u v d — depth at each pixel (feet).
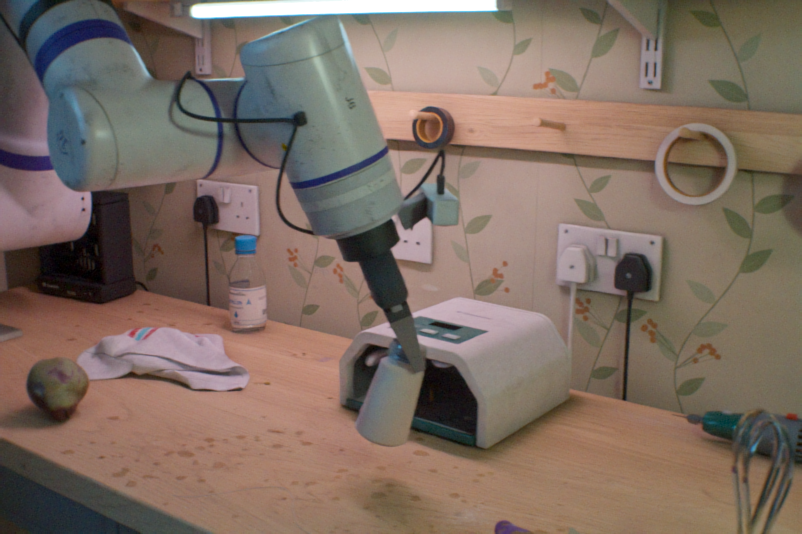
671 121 3.676
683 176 3.751
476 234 4.383
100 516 3.449
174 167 2.846
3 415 3.705
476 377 3.401
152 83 2.835
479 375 3.418
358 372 3.855
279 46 2.636
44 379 3.621
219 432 3.583
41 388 3.615
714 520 2.905
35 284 5.763
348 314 4.940
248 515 2.947
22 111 4.349
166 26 5.316
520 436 3.563
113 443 3.466
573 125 3.927
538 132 4.029
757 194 3.589
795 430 3.260
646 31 3.579
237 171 3.063
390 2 3.703
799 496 3.049
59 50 2.795
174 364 4.149
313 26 2.655
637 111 3.750
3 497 3.876
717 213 3.698
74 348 4.550
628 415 3.762
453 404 3.799
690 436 3.551
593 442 3.505
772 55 3.447
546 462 3.338
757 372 3.727
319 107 2.693
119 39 2.871
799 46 3.381
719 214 3.694
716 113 3.564
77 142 2.646
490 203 4.306
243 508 2.992
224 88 2.957
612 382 4.122
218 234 5.397
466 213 4.392
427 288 4.609
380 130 2.852
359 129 2.756
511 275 4.317
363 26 4.518
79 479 3.217
